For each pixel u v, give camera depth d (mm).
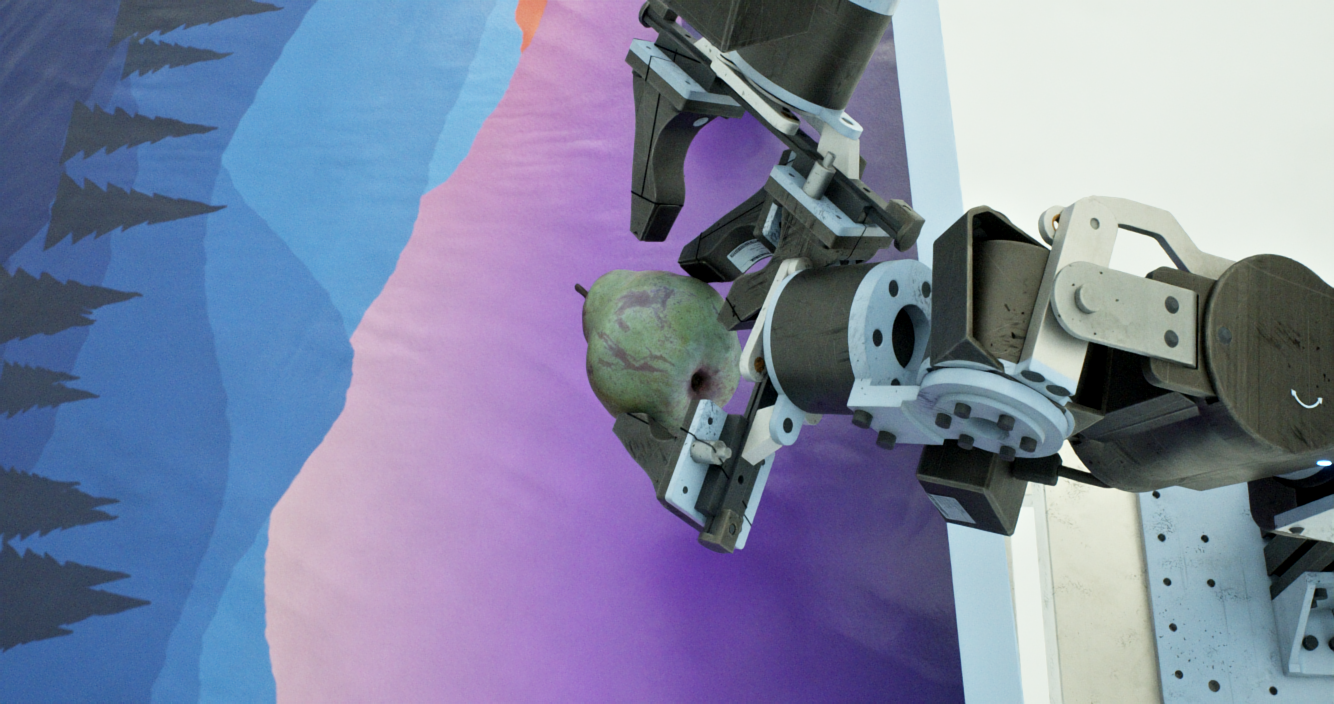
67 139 895
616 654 713
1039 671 1480
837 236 509
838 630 711
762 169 847
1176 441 453
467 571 739
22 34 940
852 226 513
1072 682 1008
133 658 730
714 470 515
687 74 573
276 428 787
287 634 730
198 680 722
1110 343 410
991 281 433
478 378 793
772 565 729
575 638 718
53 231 861
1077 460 1088
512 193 851
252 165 875
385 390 794
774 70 521
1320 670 983
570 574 735
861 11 509
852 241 519
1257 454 429
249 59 916
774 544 735
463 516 754
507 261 829
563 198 847
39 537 766
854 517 739
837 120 524
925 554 727
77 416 799
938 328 436
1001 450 447
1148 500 1058
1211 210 1731
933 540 730
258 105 897
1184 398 431
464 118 881
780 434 509
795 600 720
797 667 703
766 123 552
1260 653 999
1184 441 450
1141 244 1715
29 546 763
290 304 825
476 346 803
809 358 490
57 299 838
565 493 756
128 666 728
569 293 815
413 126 880
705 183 845
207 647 730
